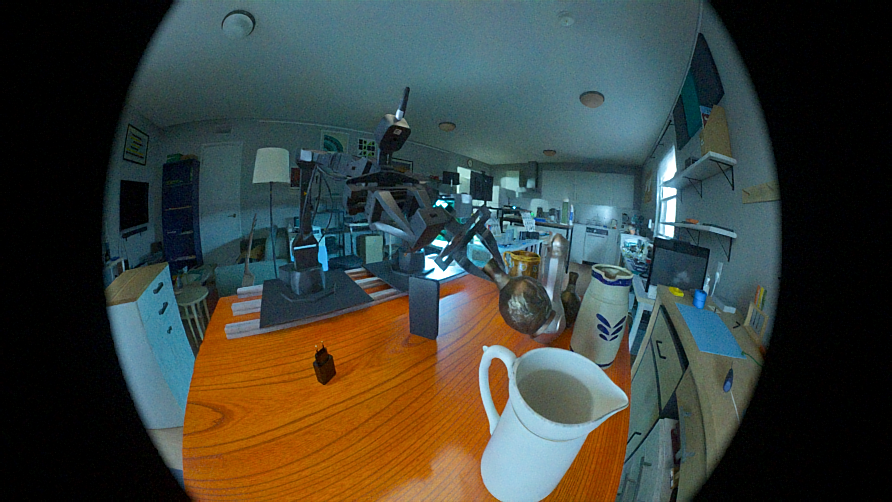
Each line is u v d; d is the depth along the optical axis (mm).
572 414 172
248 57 927
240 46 739
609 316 345
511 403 153
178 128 1022
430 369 414
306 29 956
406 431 260
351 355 425
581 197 4519
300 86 1778
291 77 1542
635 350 1234
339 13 909
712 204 518
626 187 3591
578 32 912
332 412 265
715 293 414
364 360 417
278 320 431
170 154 1003
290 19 779
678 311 397
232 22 423
